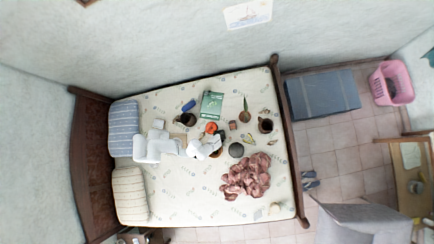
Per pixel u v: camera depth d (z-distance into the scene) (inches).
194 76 66.79
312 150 71.26
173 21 35.31
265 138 56.46
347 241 46.53
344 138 69.07
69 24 28.49
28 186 34.90
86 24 29.93
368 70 70.48
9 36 25.38
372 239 45.61
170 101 64.98
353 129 68.73
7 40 26.07
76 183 48.25
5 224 26.63
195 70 61.69
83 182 51.02
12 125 33.65
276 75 57.58
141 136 39.12
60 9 24.52
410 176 52.05
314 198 63.65
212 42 45.90
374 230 39.30
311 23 41.38
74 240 43.47
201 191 58.32
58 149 46.36
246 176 53.91
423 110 52.54
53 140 45.17
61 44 33.14
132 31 35.65
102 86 59.99
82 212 47.55
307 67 72.49
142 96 67.89
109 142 62.75
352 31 45.80
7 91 33.09
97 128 62.79
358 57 66.04
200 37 42.83
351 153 67.53
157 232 71.81
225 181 56.80
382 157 64.19
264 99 58.33
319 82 62.86
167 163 61.82
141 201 57.55
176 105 64.25
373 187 63.24
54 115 46.76
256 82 59.63
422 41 47.38
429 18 37.73
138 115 65.16
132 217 56.67
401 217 38.82
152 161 36.92
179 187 59.98
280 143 55.33
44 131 42.65
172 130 63.12
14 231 28.11
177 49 46.53
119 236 60.14
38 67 38.44
